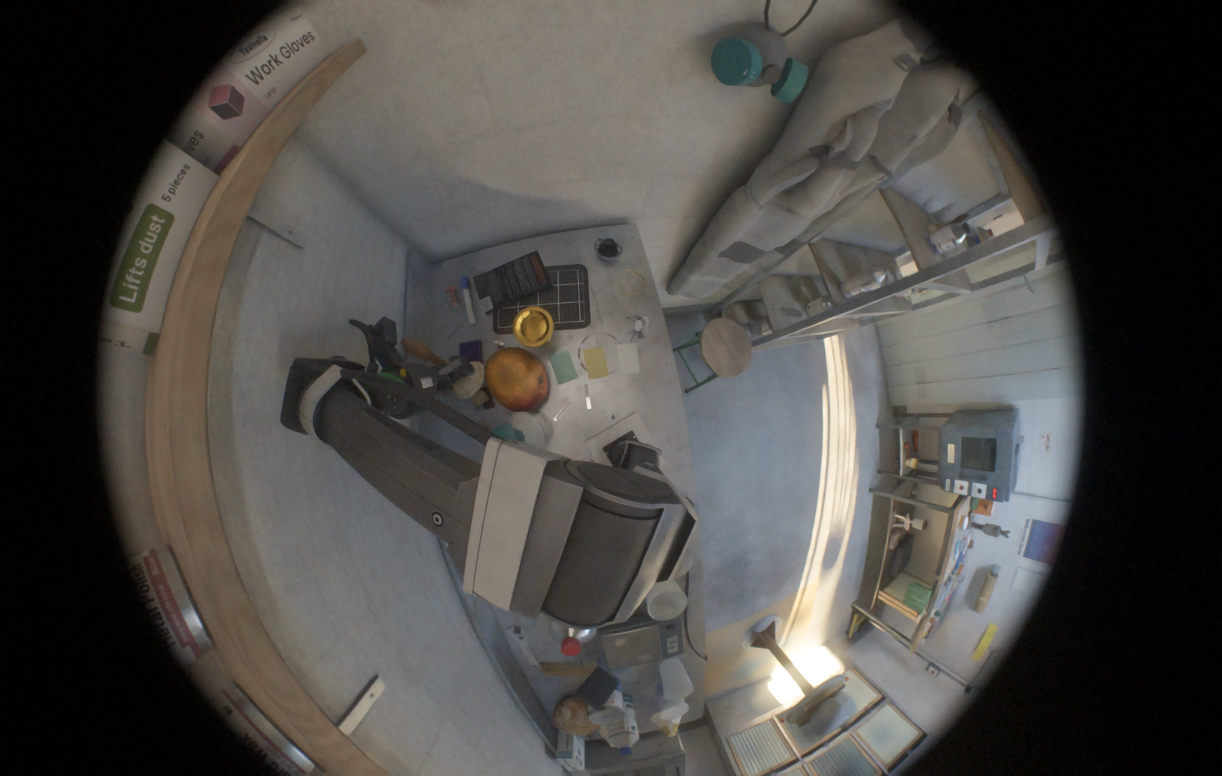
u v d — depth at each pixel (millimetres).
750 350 1053
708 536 1386
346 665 119
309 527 170
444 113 211
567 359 545
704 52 154
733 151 349
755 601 1341
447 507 98
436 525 97
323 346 245
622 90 231
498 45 134
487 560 92
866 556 1366
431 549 393
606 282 563
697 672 478
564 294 555
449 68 146
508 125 268
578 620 93
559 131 300
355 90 112
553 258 566
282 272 166
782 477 1423
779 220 449
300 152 134
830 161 236
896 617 971
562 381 541
